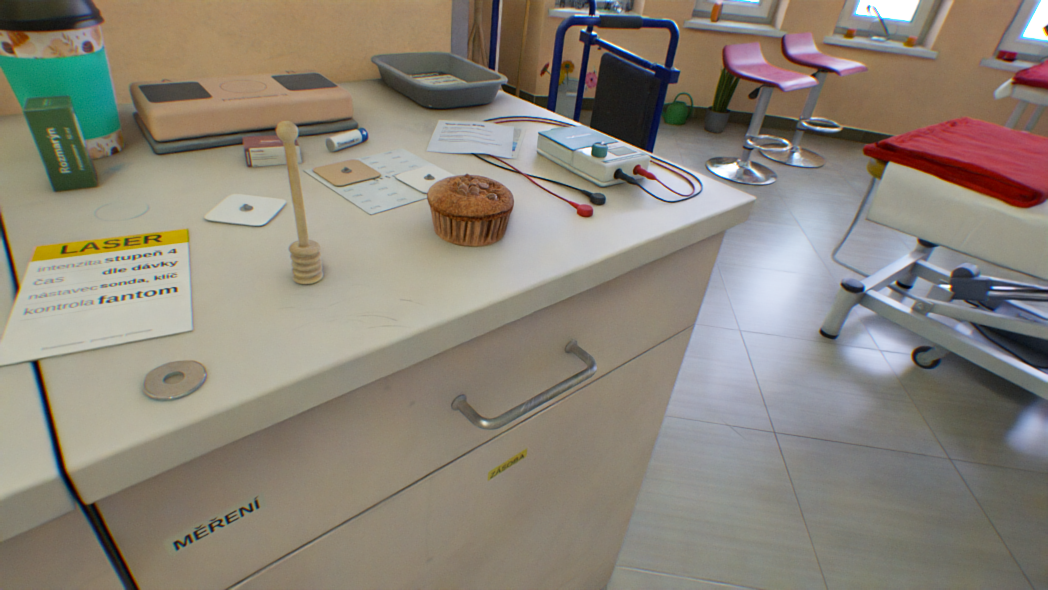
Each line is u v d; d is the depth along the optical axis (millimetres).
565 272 440
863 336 1929
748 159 3101
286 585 434
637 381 678
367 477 434
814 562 1212
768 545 1236
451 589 624
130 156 544
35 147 542
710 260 647
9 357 311
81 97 499
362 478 431
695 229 543
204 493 341
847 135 3811
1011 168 1526
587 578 935
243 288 385
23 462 260
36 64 469
